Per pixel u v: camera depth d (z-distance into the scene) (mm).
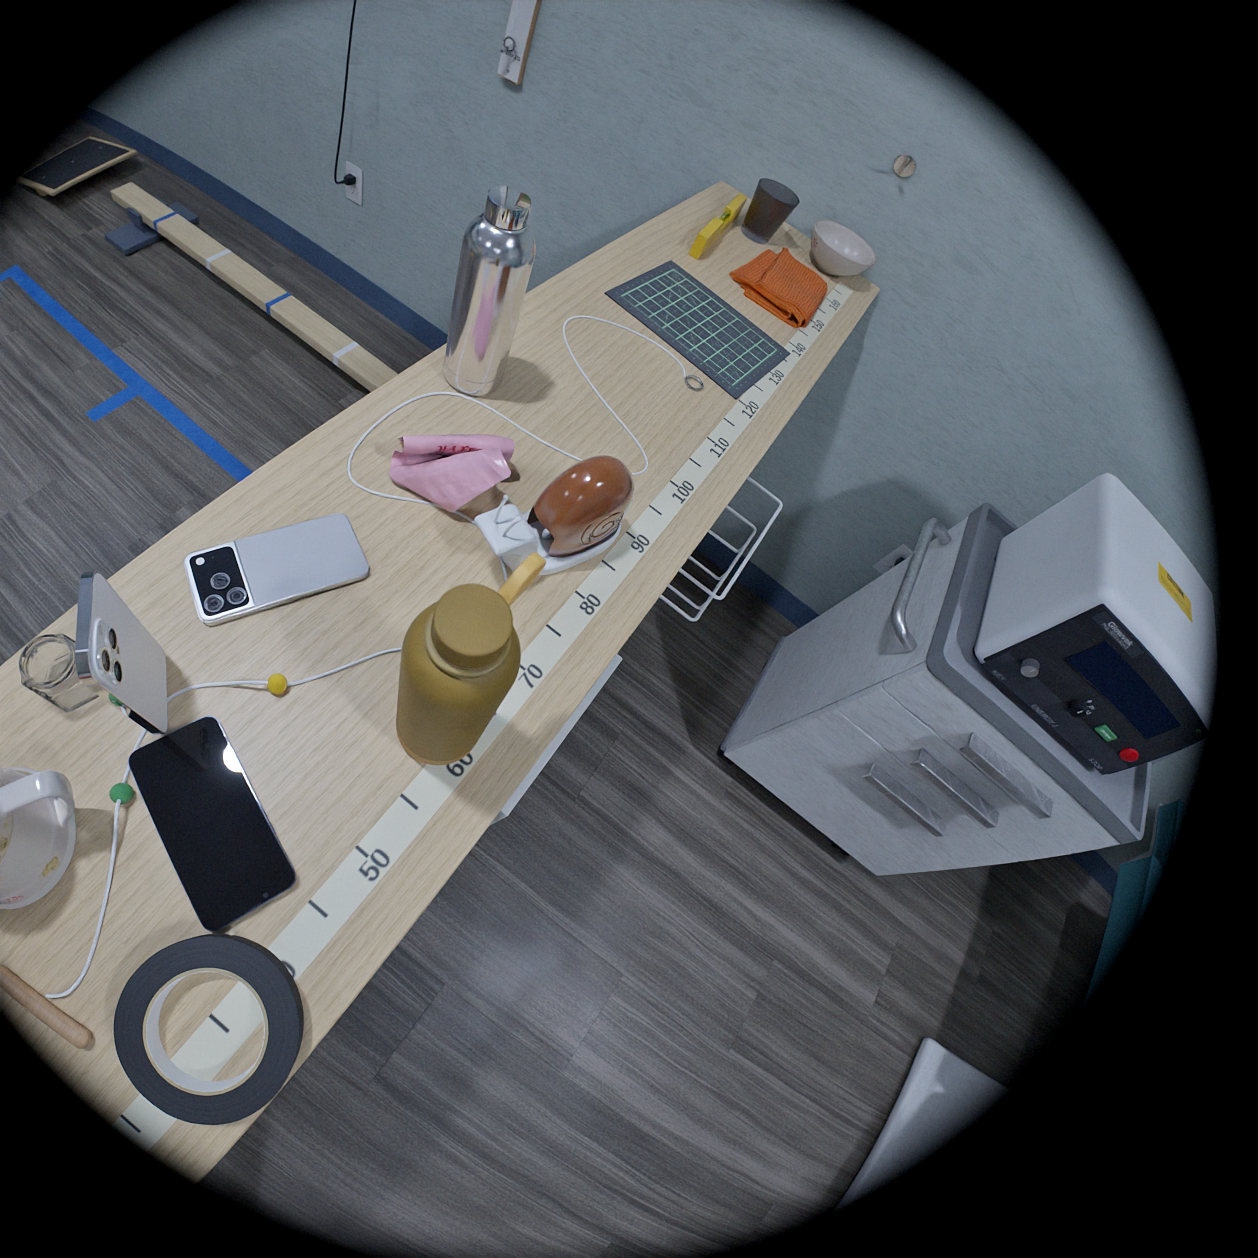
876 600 1221
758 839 1477
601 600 580
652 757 1505
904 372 1136
